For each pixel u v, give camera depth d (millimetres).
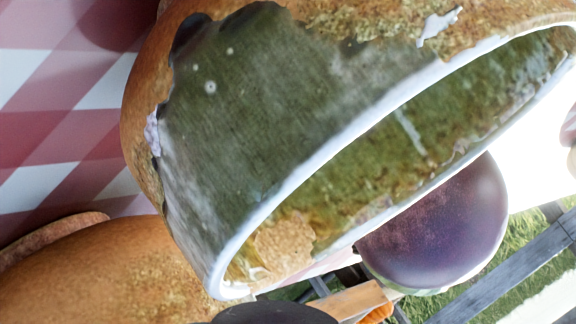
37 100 321
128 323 367
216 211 272
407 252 542
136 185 430
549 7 273
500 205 550
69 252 378
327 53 255
